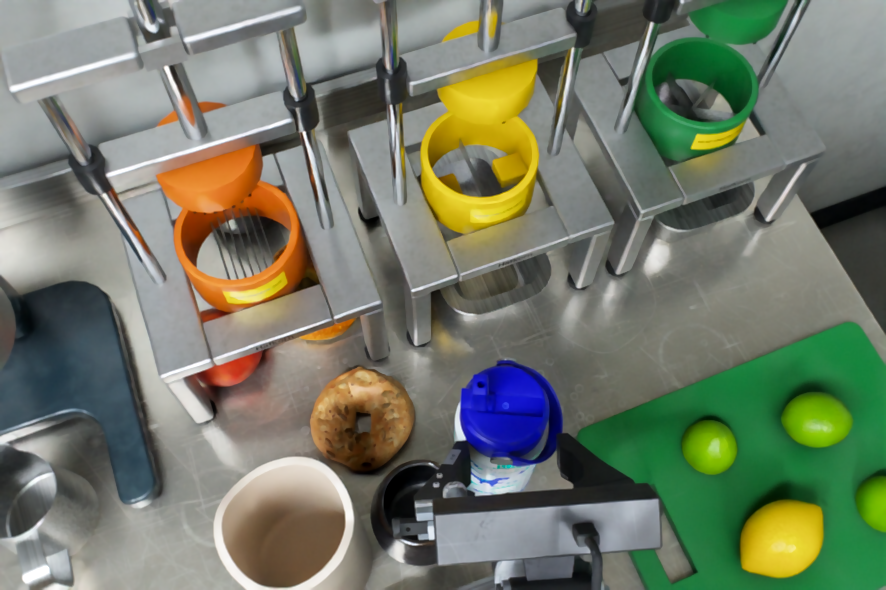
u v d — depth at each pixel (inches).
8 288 31.98
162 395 33.54
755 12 27.01
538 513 19.59
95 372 32.71
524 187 29.89
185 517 31.69
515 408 26.67
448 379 33.99
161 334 28.97
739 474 32.18
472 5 36.79
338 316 29.37
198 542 31.34
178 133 24.12
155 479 31.28
